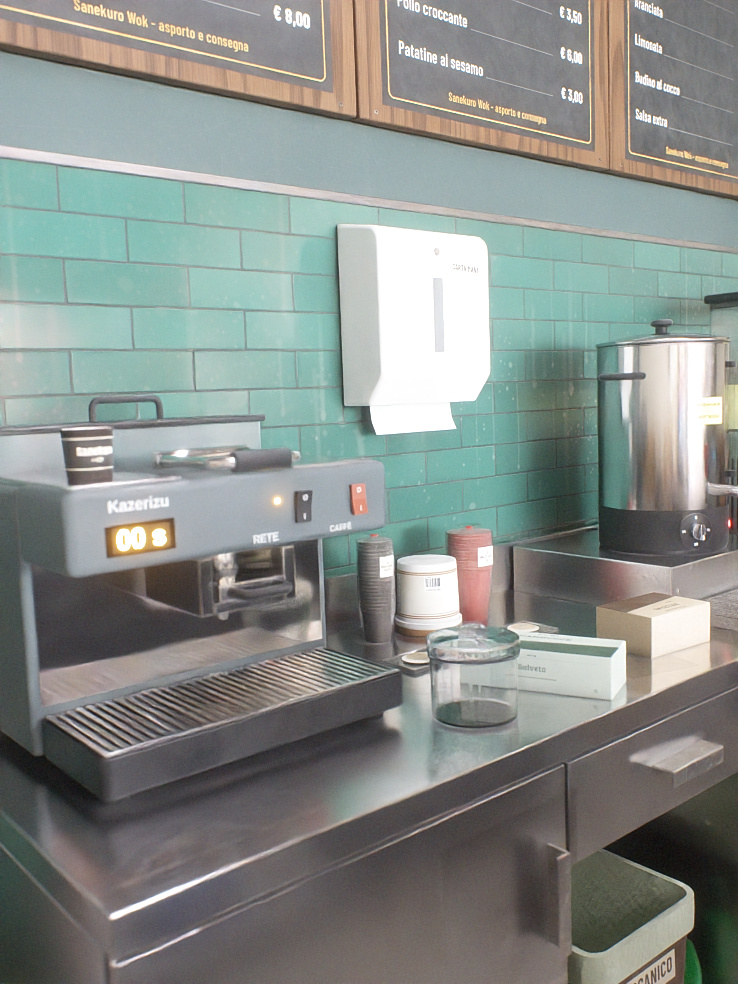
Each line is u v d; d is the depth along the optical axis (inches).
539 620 66.01
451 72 68.59
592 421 83.95
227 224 58.60
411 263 62.58
